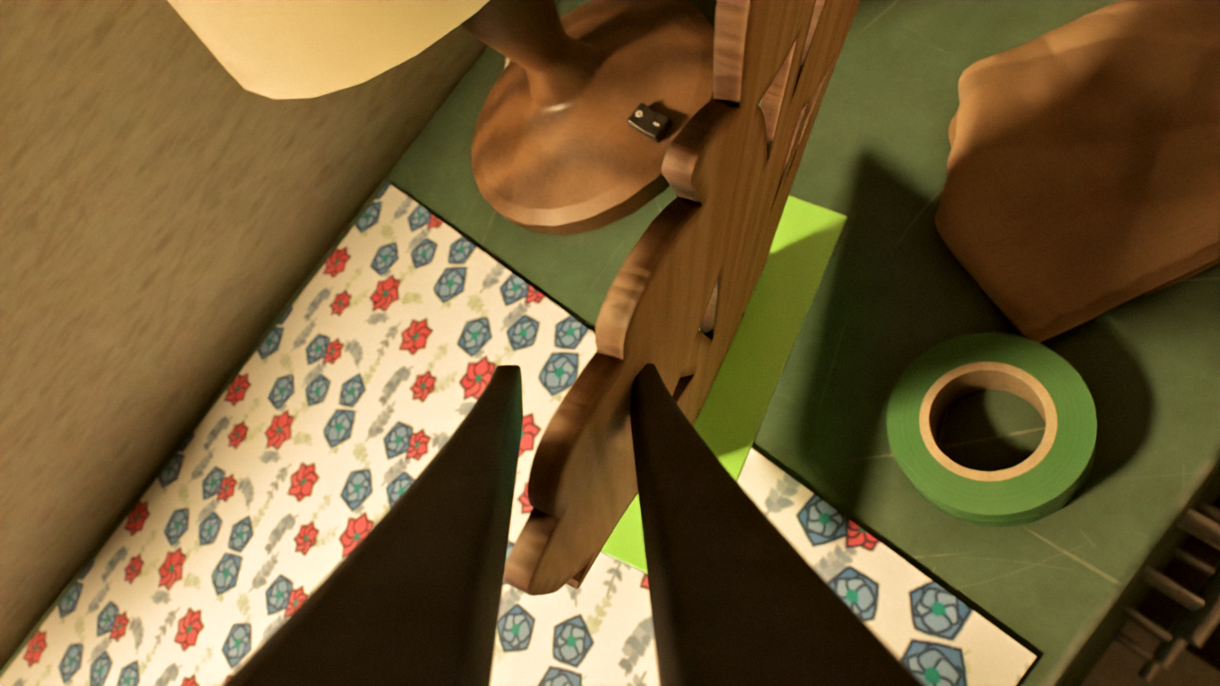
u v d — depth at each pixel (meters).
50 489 0.464
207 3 0.260
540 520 0.106
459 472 0.090
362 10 0.248
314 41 0.258
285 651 0.062
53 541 0.480
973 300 0.297
